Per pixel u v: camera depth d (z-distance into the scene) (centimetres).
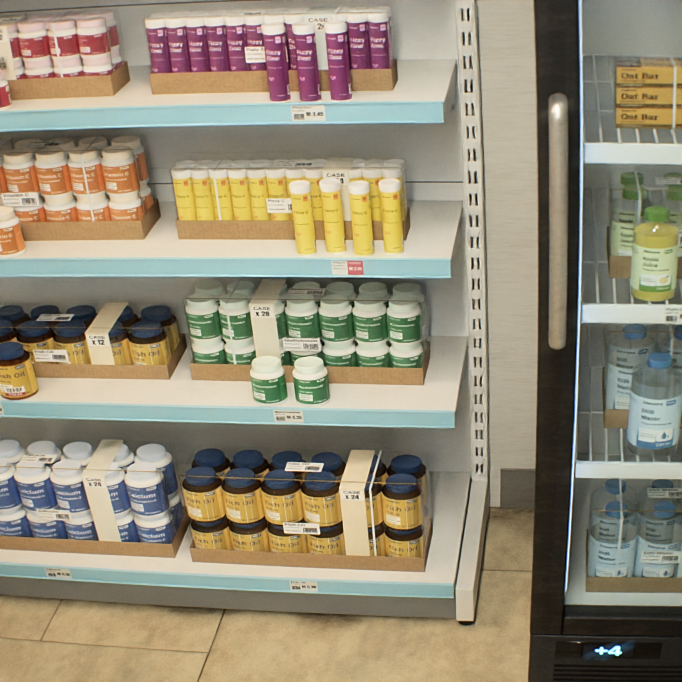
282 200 216.1
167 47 202.3
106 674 237.5
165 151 234.0
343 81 194.1
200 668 238.2
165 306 244.9
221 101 200.4
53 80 206.7
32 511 245.4
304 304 227.8
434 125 224.6
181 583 244.1
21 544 250.9
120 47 222.5
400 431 265.7
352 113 195.3
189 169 216.3
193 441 274.1
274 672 236.4
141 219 222.4
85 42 202.3
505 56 220.3
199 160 234.3
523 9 214.6
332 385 235.5
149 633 248.2
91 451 246.9
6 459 244.4
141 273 217.3
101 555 249.6
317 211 216.7
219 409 230.0
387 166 212.3
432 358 242.7
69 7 218.9
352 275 212.5
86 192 219.9
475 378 259.9
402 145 227.7
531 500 277.9
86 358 241.4
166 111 198.8
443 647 240.4
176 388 237.5
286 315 230.2
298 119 197.0
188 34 199.8
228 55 202.2
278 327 231.4
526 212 238.1
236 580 241.7
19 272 220.2
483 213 234.4
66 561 248.2
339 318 228.0
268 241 220.2
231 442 272.9
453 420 225.2
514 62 220.7
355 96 198.8
